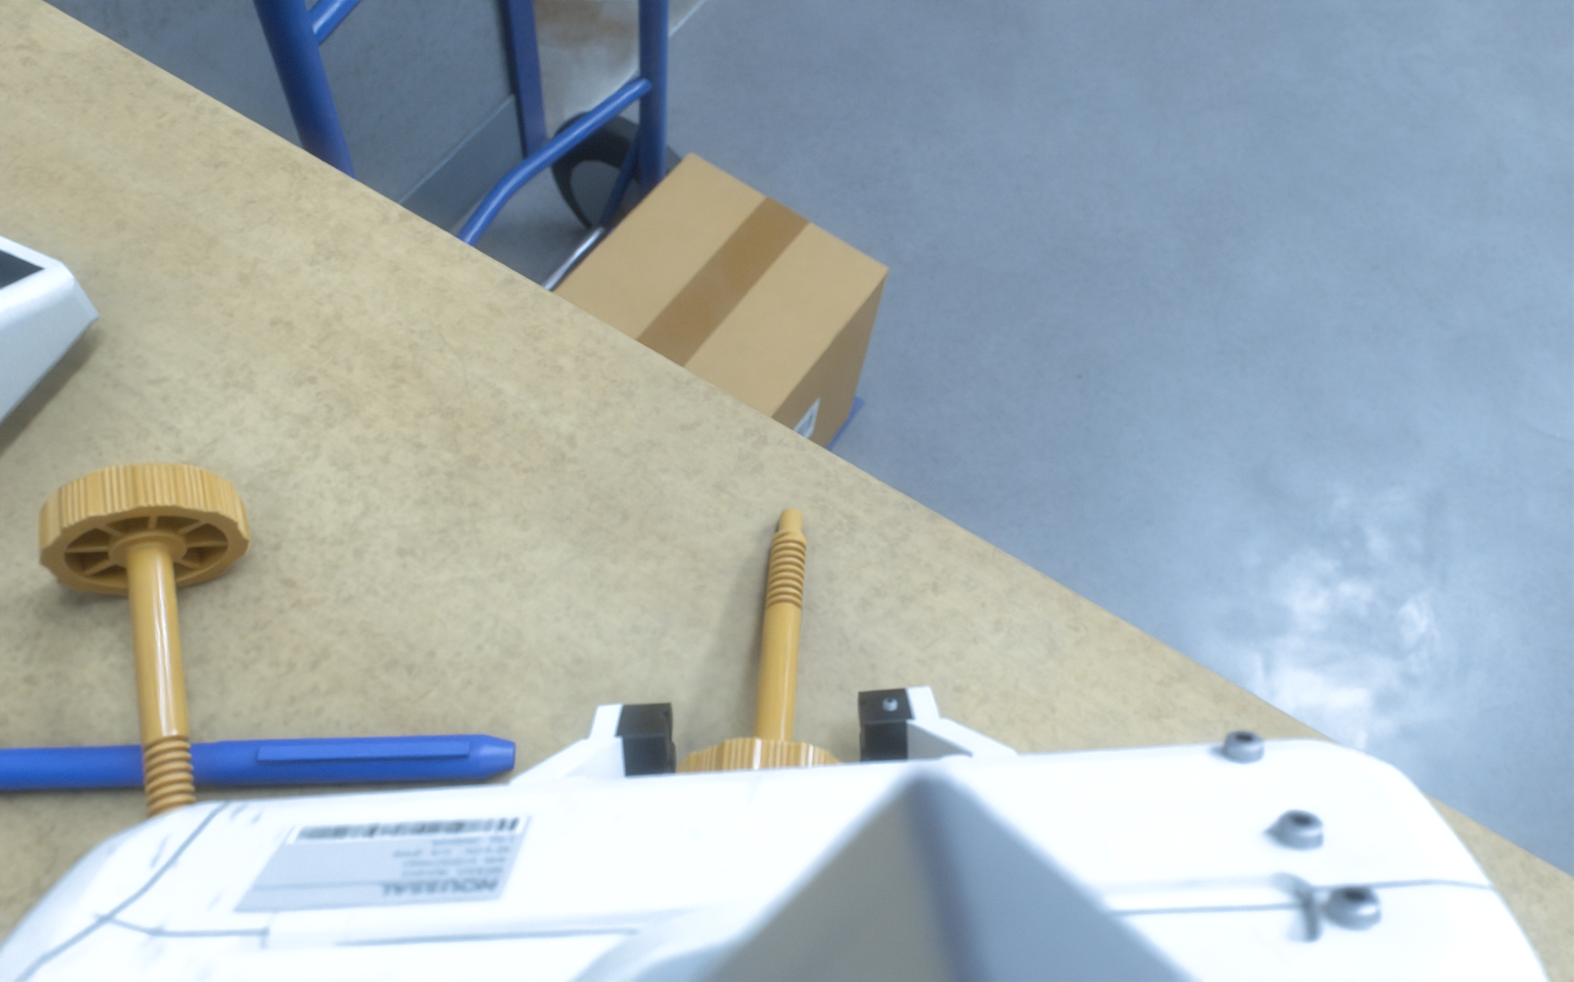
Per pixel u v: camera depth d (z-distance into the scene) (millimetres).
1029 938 67
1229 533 1357
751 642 277
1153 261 1529
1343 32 1768
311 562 275
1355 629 1318
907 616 284
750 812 191
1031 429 1392
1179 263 1532
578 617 275
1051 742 274
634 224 1128
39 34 337
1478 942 155
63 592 266
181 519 253
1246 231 1569
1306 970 151
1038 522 1337
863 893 71
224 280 307
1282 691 1274
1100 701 280
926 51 1659
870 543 292
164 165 321
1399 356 1500
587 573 281
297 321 303
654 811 192
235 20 1002
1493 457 1444
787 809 191
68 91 329
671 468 296
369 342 303
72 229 309
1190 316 1494
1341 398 1461
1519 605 1354
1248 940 161
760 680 258
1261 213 1586
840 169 1544
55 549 242
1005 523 1332
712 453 299
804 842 182
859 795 194
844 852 77
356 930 168
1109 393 1428
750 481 296
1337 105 1696
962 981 59
